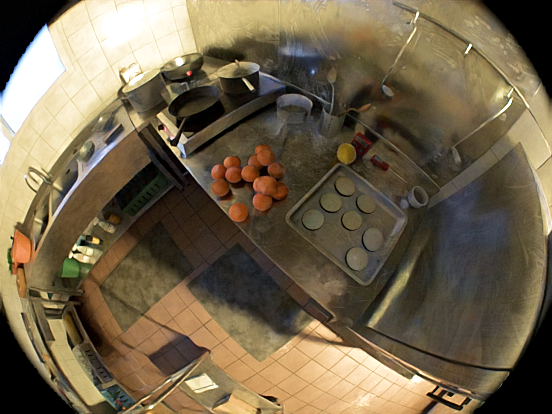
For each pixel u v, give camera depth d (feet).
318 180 2.153
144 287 4.041
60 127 1.942
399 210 1.851
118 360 2.726
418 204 1.896
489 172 1.002
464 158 1.321
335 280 1.682
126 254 4.433
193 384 2.421
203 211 5.059
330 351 3.449
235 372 3.180
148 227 4.829
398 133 1.966
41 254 1.606
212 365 2.788
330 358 3.352
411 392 2.185
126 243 4.582
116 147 2.593
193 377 2.530
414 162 2.047
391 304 1.424
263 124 2.551
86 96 2.150
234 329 3.732
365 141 2.140
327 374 3.119
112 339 3.084
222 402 2.094
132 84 2.354
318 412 2.422
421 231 2.017
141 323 3.566
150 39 2.375
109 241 3.998
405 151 2.063
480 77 0.554
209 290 4.144
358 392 2.681
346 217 1.904
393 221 1.928
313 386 2.954
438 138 1.506
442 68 0.878
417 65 1.091
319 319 3.861
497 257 0.513
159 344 3.348
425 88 1.225
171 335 3.531
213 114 2.274
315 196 2.054
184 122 1.905
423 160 1.897
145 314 3.711
